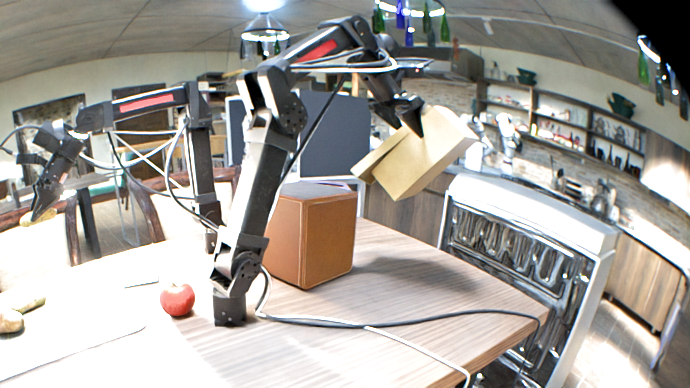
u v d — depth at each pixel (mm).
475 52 2759
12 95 4138
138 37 3623
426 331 623
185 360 581
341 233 733
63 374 571
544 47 1677
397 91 491
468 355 564
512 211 1046
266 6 2727
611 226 1398
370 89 508
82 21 2444
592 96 1706
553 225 911
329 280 790
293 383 528
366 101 1945
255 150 503
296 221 664
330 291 747
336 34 396
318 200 642
